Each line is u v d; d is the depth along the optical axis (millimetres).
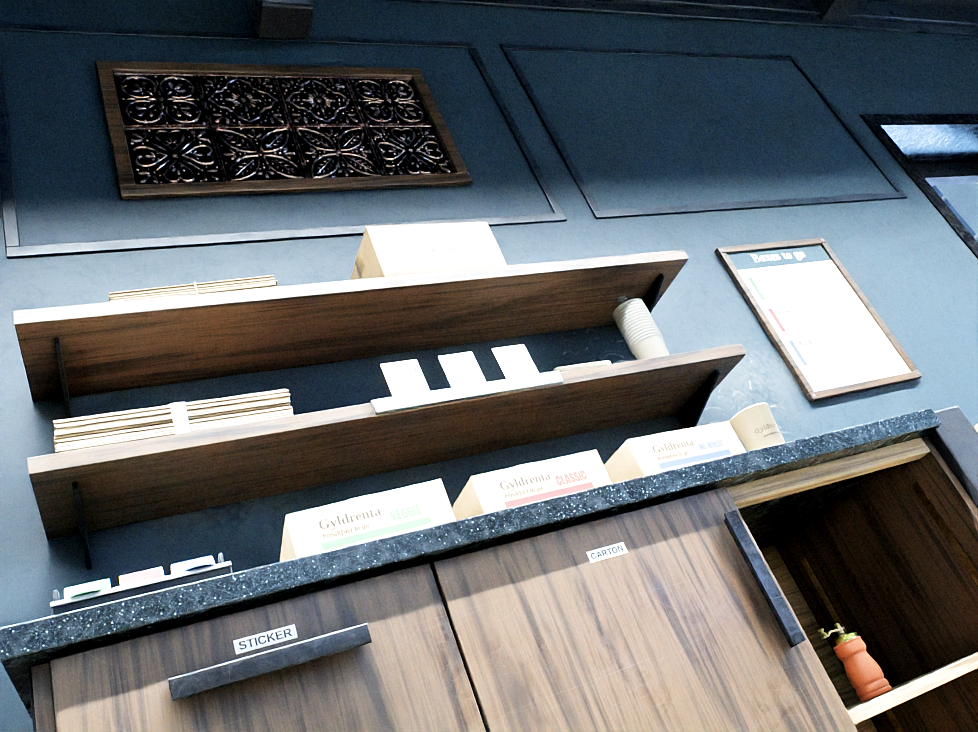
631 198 2542
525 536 1169
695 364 1866
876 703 1209
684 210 2576
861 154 3112
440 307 1844
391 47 2622
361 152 2290
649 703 1071
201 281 1892
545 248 2297
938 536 1543
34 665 910
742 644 1161
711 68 3150
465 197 2320
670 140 2787
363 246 1851
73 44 2208
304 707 946
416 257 1818
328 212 2132
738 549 1252
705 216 2601
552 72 2812
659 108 2881
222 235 1979
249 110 2256
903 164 3151
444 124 2453
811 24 3607
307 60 2461
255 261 1971
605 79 2885
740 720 1095
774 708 1119
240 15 2489
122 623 922
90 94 2123
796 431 2179
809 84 3309
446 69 2642
